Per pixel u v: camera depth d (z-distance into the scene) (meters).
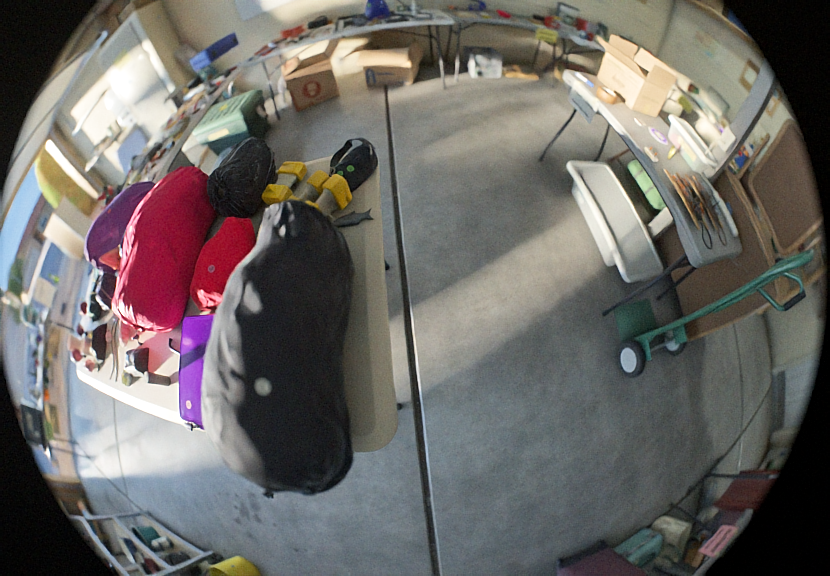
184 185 0.485
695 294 0.907
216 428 0.231
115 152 1.726
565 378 1.065
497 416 1.035
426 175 1.597
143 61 0.909
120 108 1.218
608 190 1.305
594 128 1.803
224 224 0.513
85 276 1.744
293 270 0.335
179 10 0.822
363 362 0.463
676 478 0.649
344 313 0.429
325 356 0.340
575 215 1.417
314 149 1.815
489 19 1.447
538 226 1.399
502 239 1.379
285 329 0.298
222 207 0.549
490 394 1.079
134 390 0.437
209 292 0.467
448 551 0.760
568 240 1.351
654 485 0.689
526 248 1.349
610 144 1.711
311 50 2.025
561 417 0.992
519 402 1.049
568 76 0.938
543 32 1.477
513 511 0.825
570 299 1.216
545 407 1.023
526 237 1.375
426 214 1.474
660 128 0.755
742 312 0.517
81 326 0.506
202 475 0.912
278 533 0.799
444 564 0.722
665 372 0.969
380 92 2.115
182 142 1.009
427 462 0.979
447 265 1.341
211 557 0.595
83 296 1.592
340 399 0.356
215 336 0.280
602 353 1.085
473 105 1.927
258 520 0.825
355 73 2.396
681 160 0.659
